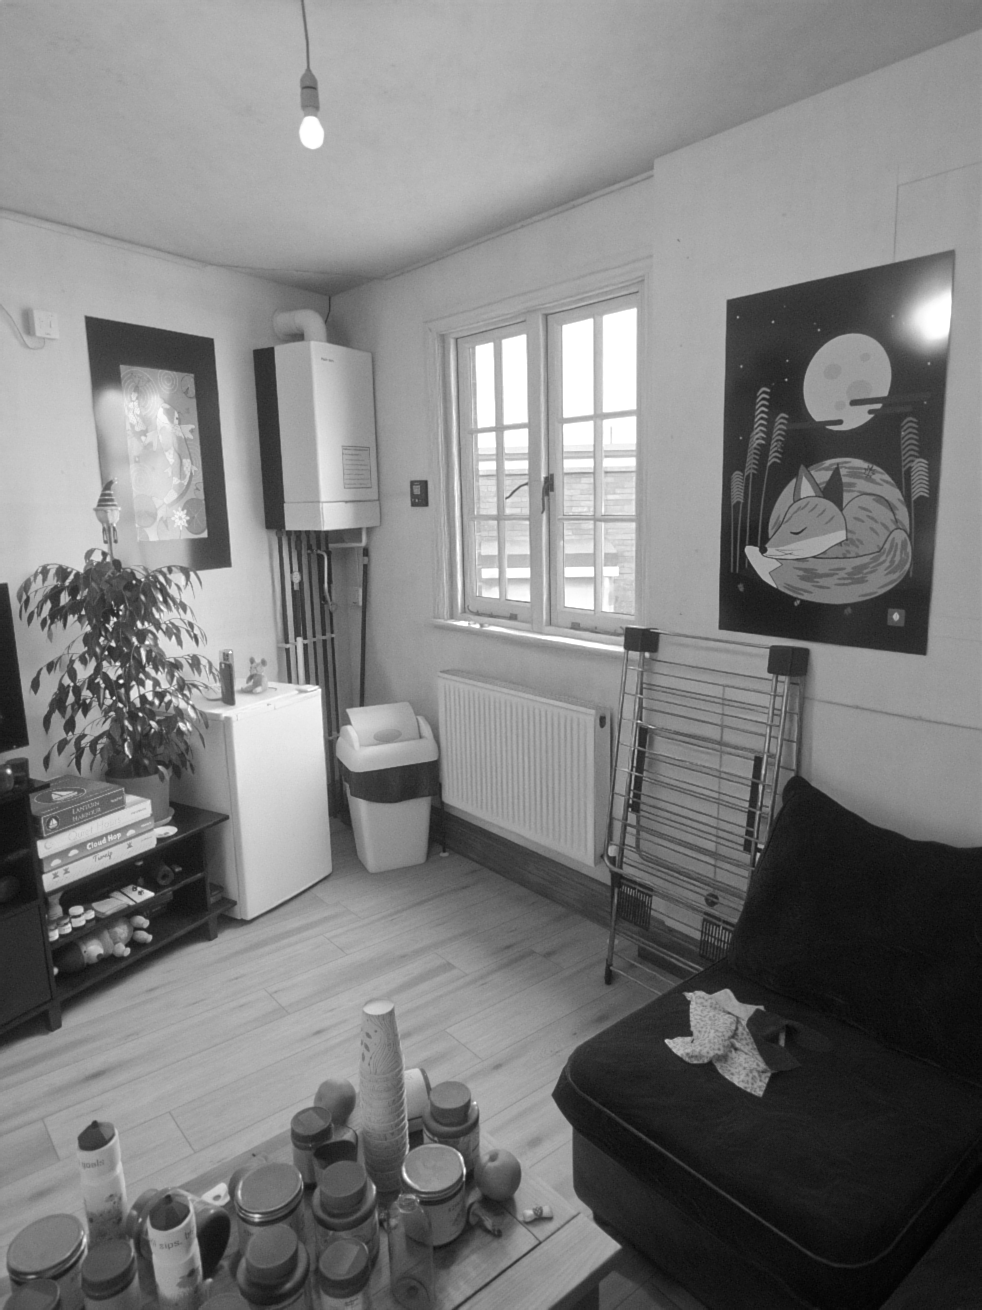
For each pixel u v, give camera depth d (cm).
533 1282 128.9
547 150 240.6
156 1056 249.8
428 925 323.4
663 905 287.6
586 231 280.5
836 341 213.2
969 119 184.0
